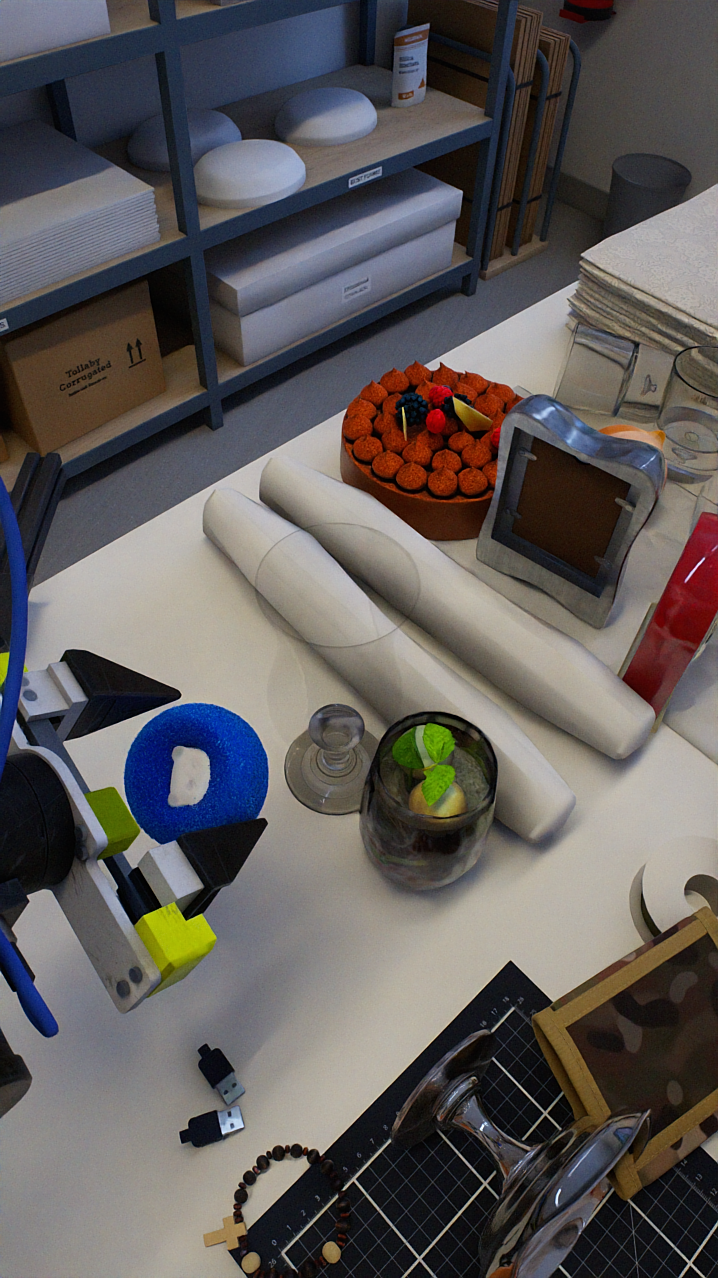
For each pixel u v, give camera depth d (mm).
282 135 2037
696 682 631
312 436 794
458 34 2249
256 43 2147
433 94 2252
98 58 1385
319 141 2016
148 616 659
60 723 357
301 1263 408
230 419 2196
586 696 562
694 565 518
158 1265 408
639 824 563
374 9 2264
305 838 551
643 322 831
